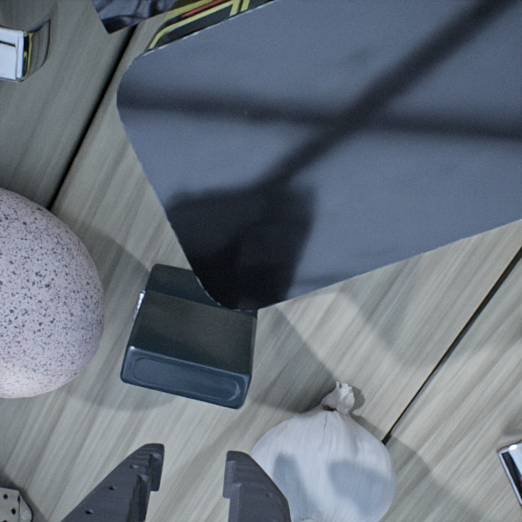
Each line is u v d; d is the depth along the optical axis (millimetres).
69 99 299
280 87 201
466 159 206
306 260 219
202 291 310
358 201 211
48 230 283
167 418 350
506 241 316
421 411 345
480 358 335
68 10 287
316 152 206
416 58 197
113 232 318
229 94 202
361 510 312
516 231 314
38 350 275
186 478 362
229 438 353
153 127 205
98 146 306
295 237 216
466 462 355
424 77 198
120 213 315
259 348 336
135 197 313
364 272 220
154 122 205
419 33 195
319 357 337
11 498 359
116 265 324
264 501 223
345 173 208
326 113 202
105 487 222
